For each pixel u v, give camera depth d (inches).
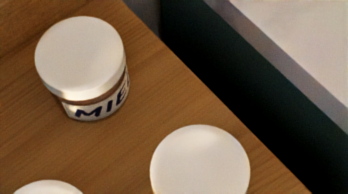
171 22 29.43
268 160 20.26
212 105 21.35
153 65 22.25
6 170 20.47
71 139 20.93
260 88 25.39
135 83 21.91
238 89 27.60
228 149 17.43
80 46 19.36
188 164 17.25
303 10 22.23
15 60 22.60
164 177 17.09
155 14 30.53
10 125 21.29
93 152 20.66
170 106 21.40
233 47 25.02
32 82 22.11
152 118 21.20
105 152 20.64
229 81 27.92
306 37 21.65
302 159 26.50
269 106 25.81
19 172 20.42
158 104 21.46
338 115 21.11
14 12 21.19
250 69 25.00
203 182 16.97
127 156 20.54
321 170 25.50
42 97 21.79
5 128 21.24
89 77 18.78
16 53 22.75
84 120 20.71
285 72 22.45
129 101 21.56
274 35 21.75
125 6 23.62
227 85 28.47
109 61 19.04
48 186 17.08
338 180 24.67
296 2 22.42
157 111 21.33
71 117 20.78
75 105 19.88
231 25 23.81
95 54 19.19
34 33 22.90
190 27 27.70
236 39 24.26
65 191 16.99
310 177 27.06
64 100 19.92
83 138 20.93
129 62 22.36
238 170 17.10
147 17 30.19
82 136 20.97
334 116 21.41
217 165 17.20
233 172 17.08
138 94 21.69
